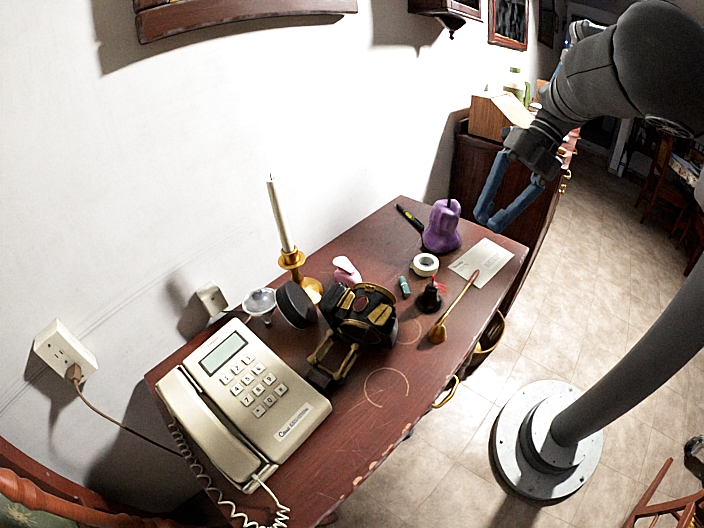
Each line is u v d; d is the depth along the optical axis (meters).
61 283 0.288
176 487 0.645
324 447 0.363
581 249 1.711
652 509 0.339
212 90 0.370
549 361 1.142
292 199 0.599
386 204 0.840
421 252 0.671
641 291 1.340
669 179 2.322
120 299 0.385
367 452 0.355
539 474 0.735
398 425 0.383
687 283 0.320
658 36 0.060
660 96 0.083
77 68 0.195
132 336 0.423
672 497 0.364
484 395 1.078
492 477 0.806
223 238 0.510
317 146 0.585
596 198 2.256
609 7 1.592
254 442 0.328
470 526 0.673
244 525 0.258
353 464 0.342
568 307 1.360
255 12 0.319
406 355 0.474
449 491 0.796
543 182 0.412
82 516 0.135
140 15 0.206
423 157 0.925
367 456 0.350
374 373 0.454
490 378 1.134
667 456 0.550
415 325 0.520
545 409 0.856
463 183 1.106
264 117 0.463
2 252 0.188
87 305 0.336
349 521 0.743
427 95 0.791
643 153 2.309
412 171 0.909
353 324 0.446
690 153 1.537
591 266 1.575
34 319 0.254
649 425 0.724
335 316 0.473
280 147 0.519
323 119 0.562
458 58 0.828
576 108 0.230
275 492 0.309
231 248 0.533
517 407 0.968
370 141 0.700
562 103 0.257
